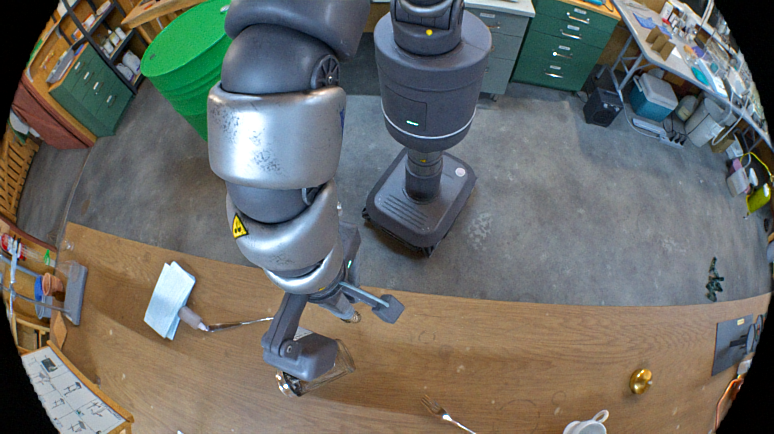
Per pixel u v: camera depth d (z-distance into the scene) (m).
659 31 0.993
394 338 0.600
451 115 0.752
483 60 0.618
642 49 1.079
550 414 0.511
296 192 0.183
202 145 1.922
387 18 0.673
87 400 0.338
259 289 0.654
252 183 0.161
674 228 1.461
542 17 1.334
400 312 0.309
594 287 1.407
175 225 1.717
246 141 0.148
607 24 1.215
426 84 0.642
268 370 0.589
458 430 0.522
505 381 0.549
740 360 0.413
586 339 0.559
